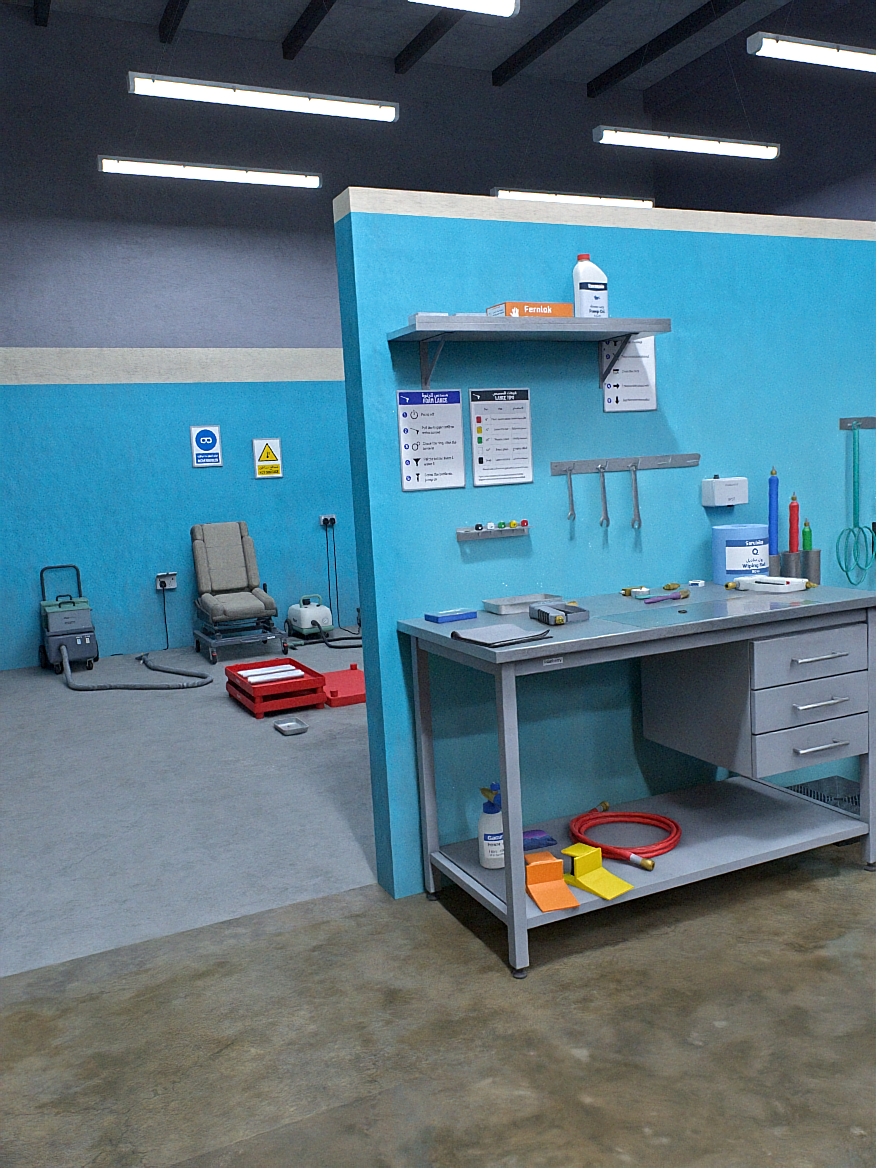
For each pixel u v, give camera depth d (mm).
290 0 7315
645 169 9601
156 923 3097
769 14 8022
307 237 8236
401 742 3131
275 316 8176
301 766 4639
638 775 3545
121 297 7654
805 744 3014
